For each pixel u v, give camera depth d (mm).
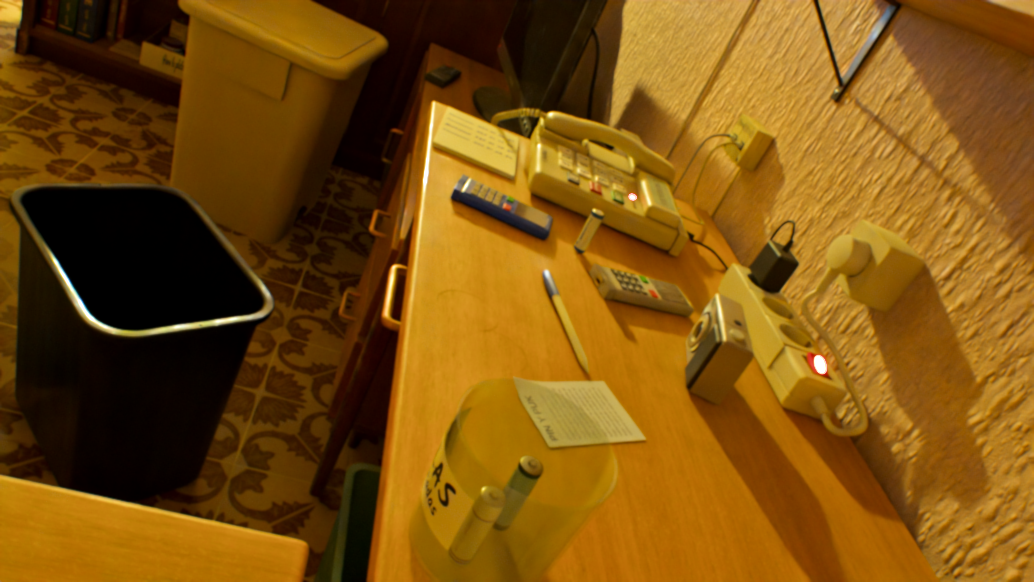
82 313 921
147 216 1232
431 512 372
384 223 1503
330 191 2298
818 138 963
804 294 888
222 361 1081
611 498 494
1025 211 640
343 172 2443
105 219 1184
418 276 621
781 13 1164
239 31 1618
